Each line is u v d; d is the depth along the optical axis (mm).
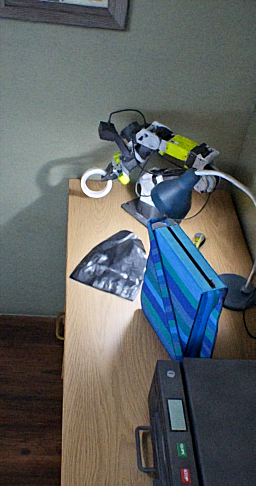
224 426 1277
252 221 2029
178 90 2036
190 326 1483
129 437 1413
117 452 1380
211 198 2224
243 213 2128
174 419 1288
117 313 1715
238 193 2199
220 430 1268
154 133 1892
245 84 2036
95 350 1601
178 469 1201
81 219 2027
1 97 2016
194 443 1269
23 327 2613
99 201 2119
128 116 2086
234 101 2073
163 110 2079
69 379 1518
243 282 1857
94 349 1603
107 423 1435
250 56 1975
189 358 1408
